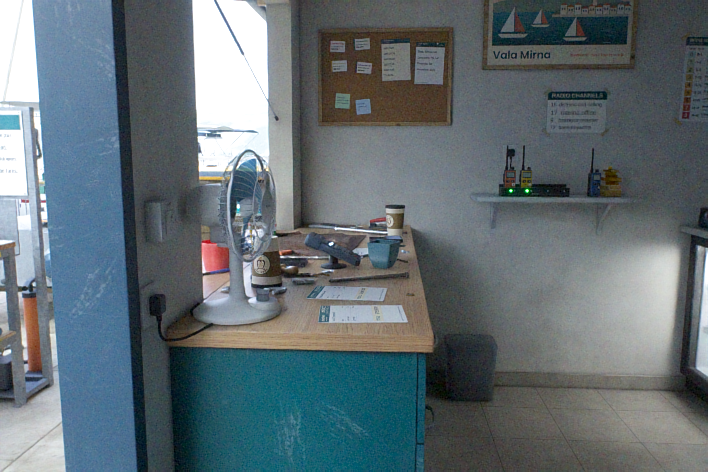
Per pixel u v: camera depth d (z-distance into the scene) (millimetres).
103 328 1111
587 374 3186
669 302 3111
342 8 3009
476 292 3172
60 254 1096
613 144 3016
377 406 1298
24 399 2975
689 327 3045
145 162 1179
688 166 3007
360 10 3005
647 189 3037
